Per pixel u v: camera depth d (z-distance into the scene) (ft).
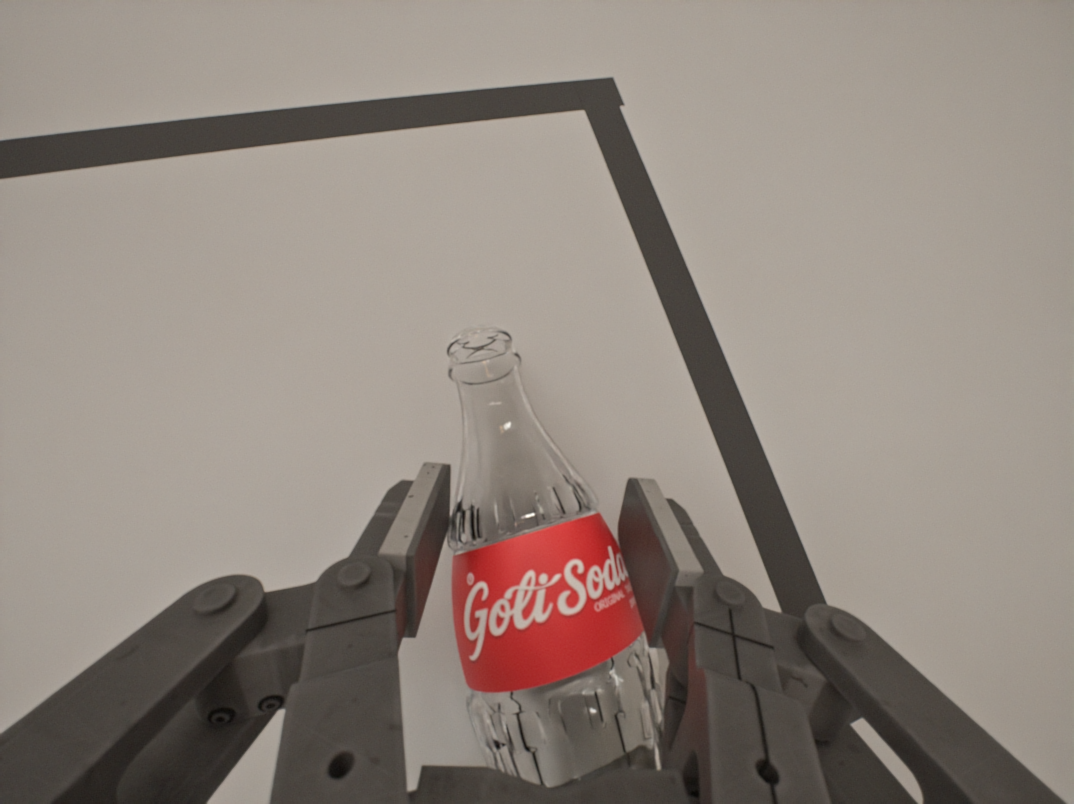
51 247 0.475
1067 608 0.534
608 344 0.540
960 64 0.802
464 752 0.406
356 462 0.461
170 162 0.522
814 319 0.595
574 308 0.547
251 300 0.491
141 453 0.434
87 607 0.393
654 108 0.658
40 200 0.487
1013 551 0.544
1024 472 0.578
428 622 0.431
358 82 0.593
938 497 0.549
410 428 0.479
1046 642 0.518
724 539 0.495
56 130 0.513
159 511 0.423
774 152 0.669
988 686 0.493
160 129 0.532
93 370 0.448
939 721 0.179
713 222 0.615
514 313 0.533
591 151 0.618
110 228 0.490
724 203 0.627
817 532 0.514
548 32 0.669
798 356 0.575
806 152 0.679
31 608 0.387
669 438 0.519
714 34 0.723
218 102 0.554
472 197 0.569
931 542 0.531
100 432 0.434
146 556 0.411
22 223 0.478
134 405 0.445
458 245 0.548
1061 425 0.609
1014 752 0.477
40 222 0.481
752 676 0.191
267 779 0.379
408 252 0.535
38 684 0.373
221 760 0.189
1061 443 0.600
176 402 0.451
